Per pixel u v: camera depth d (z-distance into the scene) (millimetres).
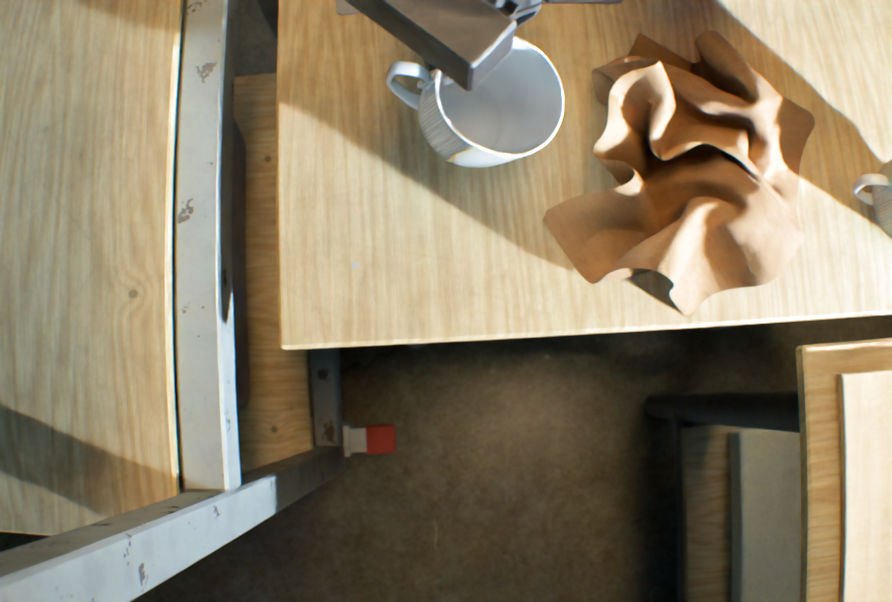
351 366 1414
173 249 1162
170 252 633
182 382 628
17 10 654
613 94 562
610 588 1365
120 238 628
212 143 648
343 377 1412
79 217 631
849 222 619
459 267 621
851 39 636
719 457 1152
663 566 1367
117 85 642
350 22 644
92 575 361
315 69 640
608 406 1398
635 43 620
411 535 1382
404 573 1375
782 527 1090
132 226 629
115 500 606
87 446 611
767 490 1096
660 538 1372
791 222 567
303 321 619
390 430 1289
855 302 612
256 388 1204
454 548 1378
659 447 1389
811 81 632
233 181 1132
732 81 569
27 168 637
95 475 608
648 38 613
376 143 632
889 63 633
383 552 1380
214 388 627
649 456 1388
